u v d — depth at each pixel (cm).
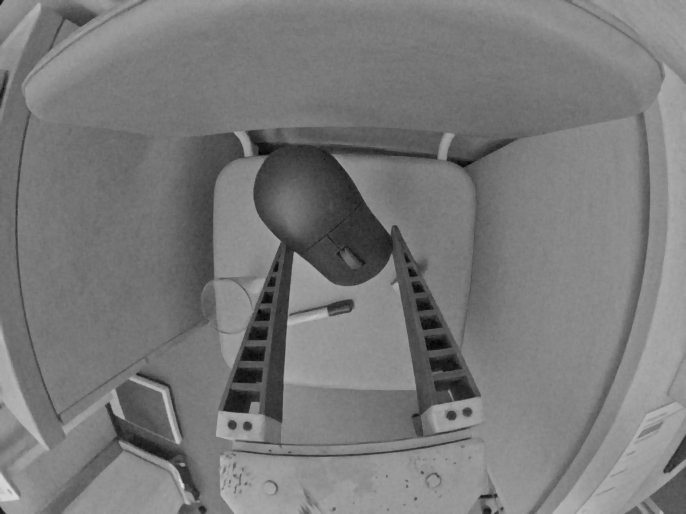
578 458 17.6
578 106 11.0
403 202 41.1
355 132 65.5
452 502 7.1
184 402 99.8
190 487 109.9
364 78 13.2
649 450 15.4
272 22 7.5
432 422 9.9
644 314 14.8
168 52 8.1
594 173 23.3
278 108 18.9
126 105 12.4
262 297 14.8
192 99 14.4
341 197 15.5
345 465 8.5
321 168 15.0
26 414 11.4
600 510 17.1
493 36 7.4
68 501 46.1
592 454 15.9
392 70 11.9
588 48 5.9
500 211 49.1
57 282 18.4
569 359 25.5
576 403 22.1
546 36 6.3
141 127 18.5
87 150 20.6
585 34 5.5
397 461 8.5
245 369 12.1
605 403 17.0
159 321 38.3
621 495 16.7
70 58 6.0
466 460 8.2
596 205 23.4
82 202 21.4
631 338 15.9
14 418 37.8
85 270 22.8
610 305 20.3
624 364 16.0
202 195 49.6
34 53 8.6
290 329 44.3
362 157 41.1
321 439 98.4
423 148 72.9
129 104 12.4
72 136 17.8
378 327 43.6
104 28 5.7
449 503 7.1
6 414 34.3
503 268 46.6
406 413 95.2
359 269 18.1
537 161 35.8
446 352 11.9
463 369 11.2
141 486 76.7
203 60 9.6
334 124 25.9
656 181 13.6
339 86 14.5
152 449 107.1
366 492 7.7
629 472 15.9
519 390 34.8
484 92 13.0
